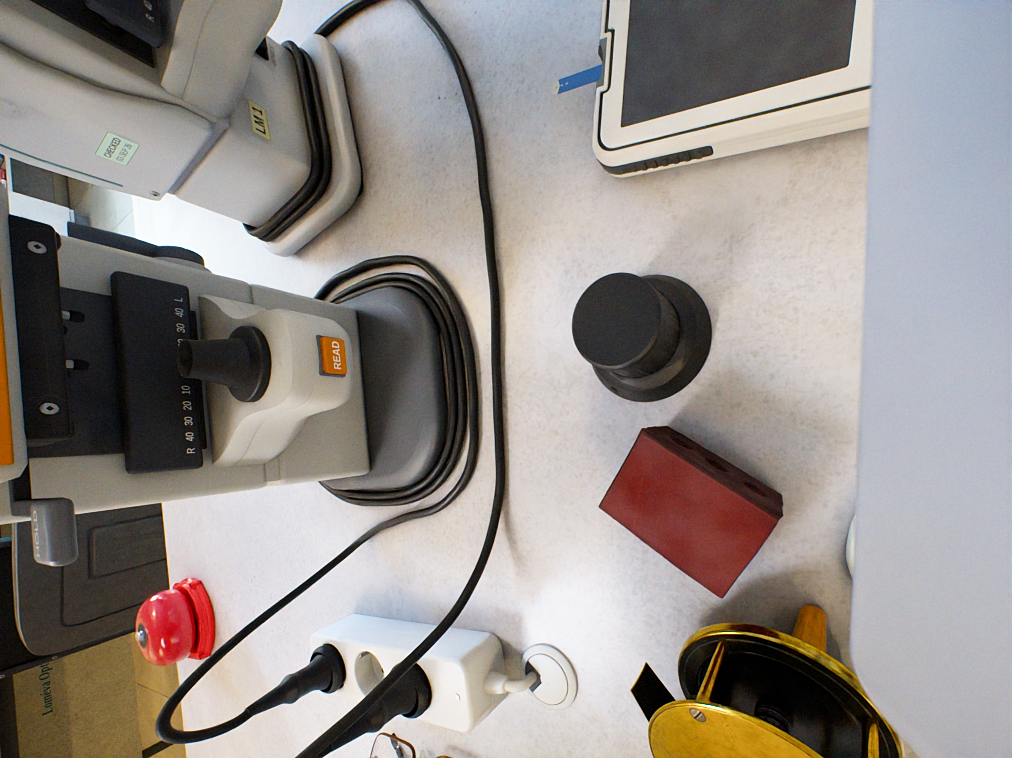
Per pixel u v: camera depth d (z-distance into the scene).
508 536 0.305
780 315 0.215
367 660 0.344
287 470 0.286
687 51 0.208
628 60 0.223
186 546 0.572
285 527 0.449
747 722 0.156
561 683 0.282
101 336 0.212
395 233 0.352
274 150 0.325
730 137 0.203
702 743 0.176
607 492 0.210
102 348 0.212
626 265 0.255
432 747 0.351
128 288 0.216
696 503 0.188
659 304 0.192
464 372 0.316
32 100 0.247
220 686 0.536
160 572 1.088
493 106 0.299
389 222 0.355
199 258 0.272
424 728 0.355
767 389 0.220
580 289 0.270
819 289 0.207
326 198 0.363
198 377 0.202
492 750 0.319
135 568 1.035
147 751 2.152
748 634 0.192
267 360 0.212
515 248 0.294
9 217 0.140
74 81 0.246
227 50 0.272
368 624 0.362
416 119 0.336
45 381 0.144
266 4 0.258
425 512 0.335
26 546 0.856
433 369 0.314
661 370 0.229
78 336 0.205
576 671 0.281
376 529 0.366
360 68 0.366
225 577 0.520
